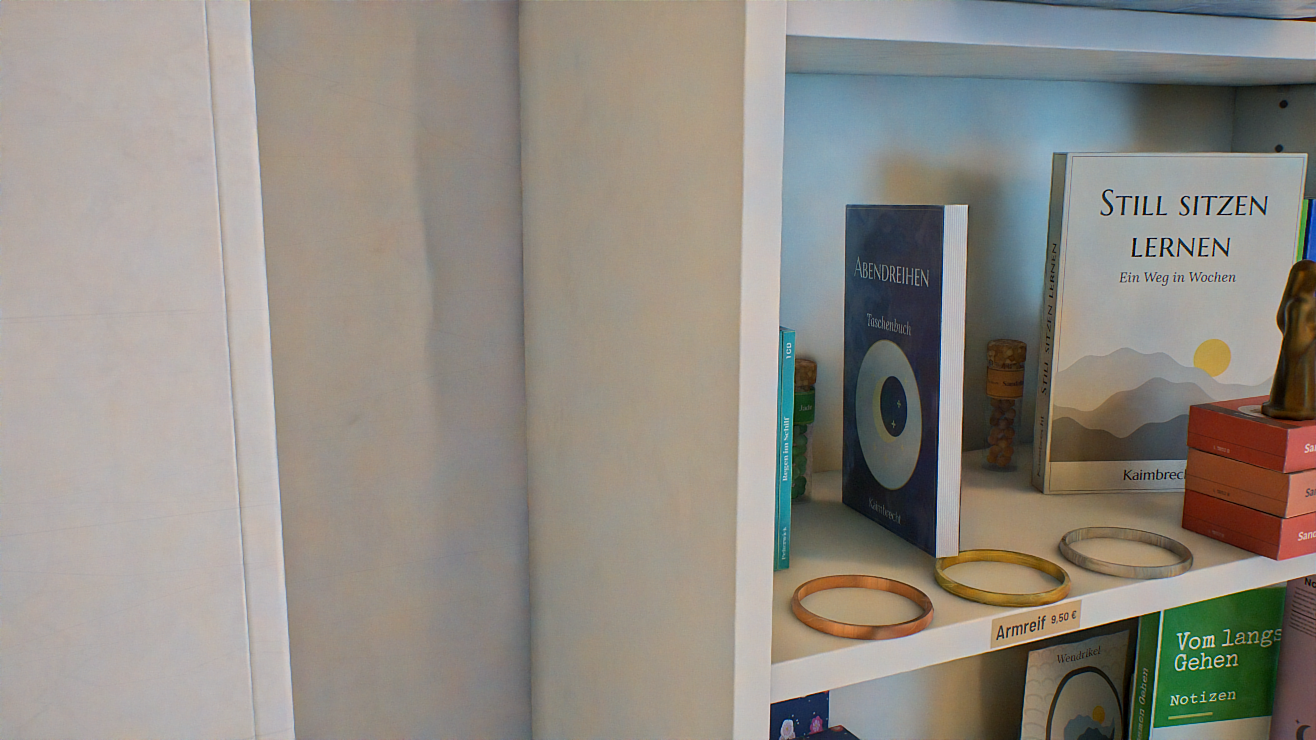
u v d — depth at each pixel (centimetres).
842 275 77.0
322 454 66.0
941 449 60.4
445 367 68.3
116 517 40.2
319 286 64.3
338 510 67.0
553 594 67.6
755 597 48.4
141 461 40.3
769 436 47.3
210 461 41.3
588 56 56.8
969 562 62.3
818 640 52.6
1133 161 70.3
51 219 37.8
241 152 39.9
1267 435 62.5
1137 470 74.2
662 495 53.4
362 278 65.3
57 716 40.5
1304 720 76.9
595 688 62.9
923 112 77.6
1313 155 84.9
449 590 70.8
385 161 64.7
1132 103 85.5
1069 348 72.3
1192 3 50.1
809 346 76.9
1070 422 73.2
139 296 39.3
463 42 65.4
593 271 58.4
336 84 62.8
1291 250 72.1
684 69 48.2
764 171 45.1
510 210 68.3
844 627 52.8
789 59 59.6
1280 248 72.0
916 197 78.5
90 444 39.5
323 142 63.1
